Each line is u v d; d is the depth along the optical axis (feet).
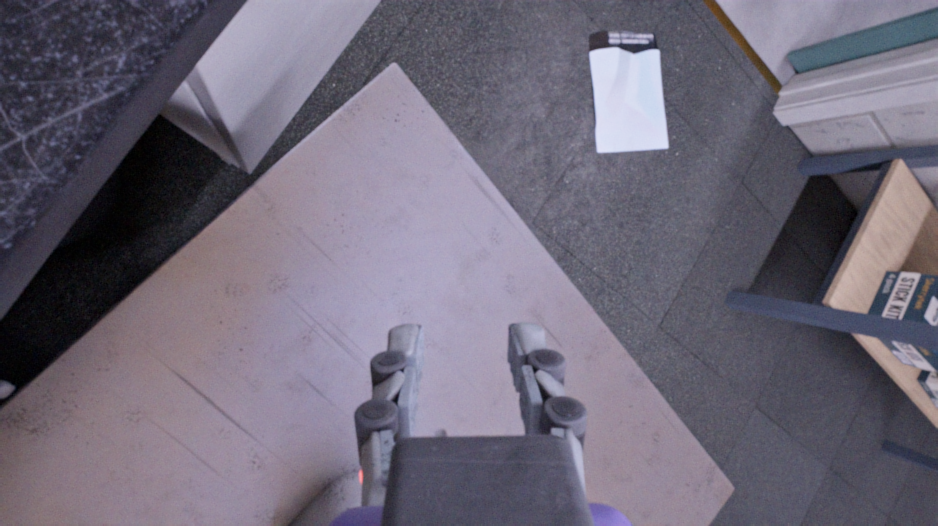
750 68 4.611
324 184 0.976
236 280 0.933
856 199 5.182
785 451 5.261
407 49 3.444
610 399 1.275
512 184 3.821
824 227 5.179
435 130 1.048
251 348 0.953
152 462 0.906
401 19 3.411
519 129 3.803
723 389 4.834
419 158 1.040
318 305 0.992
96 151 0.408
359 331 1.026
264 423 0.973
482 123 3.690
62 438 0.852
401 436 0.496
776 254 4.944
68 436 0.855
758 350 4.967
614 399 1.280
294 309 0.976
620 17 4.046
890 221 4.065
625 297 4.303
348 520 0.310
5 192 0.366
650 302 4.407
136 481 0.899
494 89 3.702
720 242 4.652
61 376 0.844
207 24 0.447
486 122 3.701
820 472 5.521
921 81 3.633
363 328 1.028
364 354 1.034
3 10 0.355
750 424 5.021
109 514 0.887
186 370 0.915
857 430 5.709
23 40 0.361
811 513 5.530
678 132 4.361
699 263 4.578
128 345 0.877
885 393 5.852
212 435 0.940
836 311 3.808
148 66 0.404
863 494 5.875
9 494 0.829
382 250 1.029
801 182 4.991
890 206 4.048
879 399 5.817
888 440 5.967
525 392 0.513
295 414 0.993
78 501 0.868
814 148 4.907
